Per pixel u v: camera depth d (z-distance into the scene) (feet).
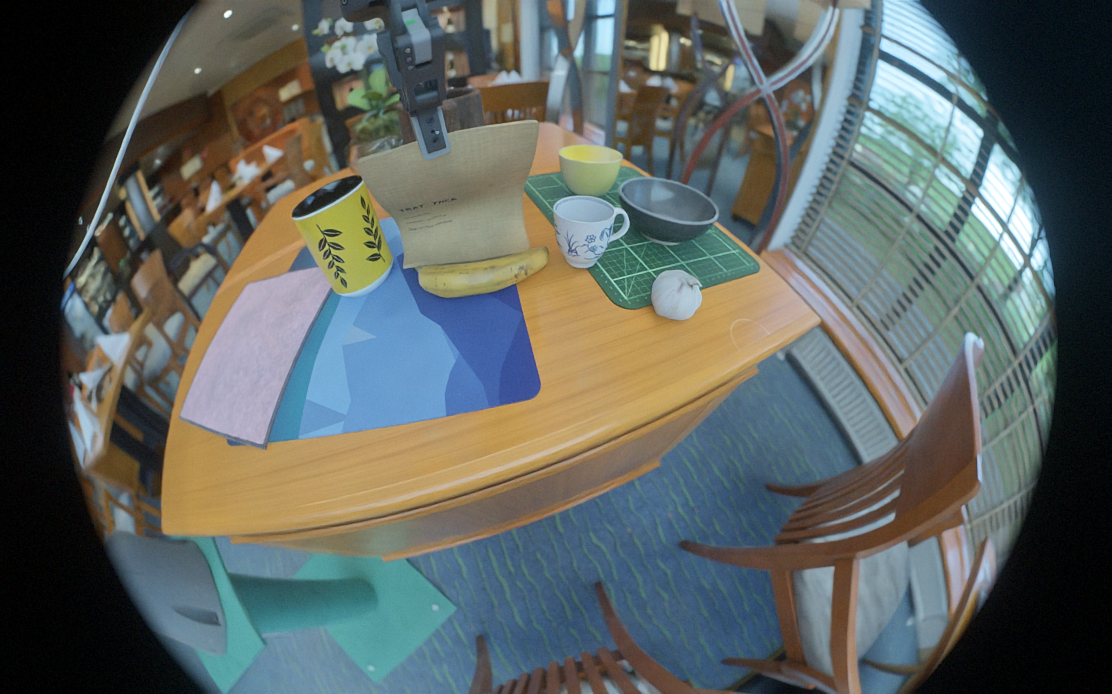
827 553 0.885
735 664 1.384
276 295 0.990
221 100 5.556
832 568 1.017
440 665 1.659
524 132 0.664
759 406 3.502
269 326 0.872
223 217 5.132
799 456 3.012
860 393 2.629
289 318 0.898
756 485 2.859
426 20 0.283
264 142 5.848
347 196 0.699
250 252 1.335
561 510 2.547
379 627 1.801
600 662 1.038
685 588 2.234
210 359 0.771
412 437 0.672
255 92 7.160
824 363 3.162
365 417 0.686
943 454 0.391
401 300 0.949
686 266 1.071
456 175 0.726
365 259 0.870
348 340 0.842
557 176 1.579
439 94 0.432
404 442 0.662
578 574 2.404
